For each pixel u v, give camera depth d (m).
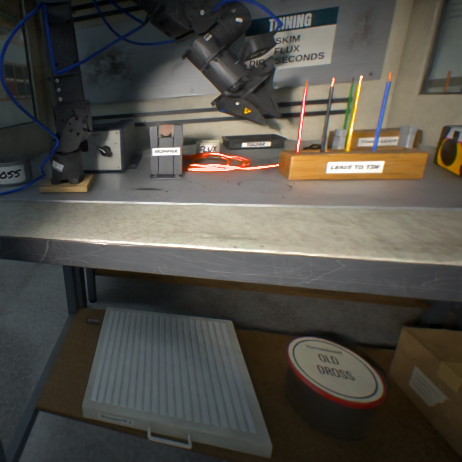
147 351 0.922
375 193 0.374
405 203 0.337
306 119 0.757
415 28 0.630
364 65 0.688
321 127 0.753
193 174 0.537
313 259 0.257
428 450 0.654
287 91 0.751
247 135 0.786
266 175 0.492
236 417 0.715
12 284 1.728
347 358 0.745
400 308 1.294
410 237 0.272
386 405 0.751
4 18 4.242
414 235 0.275
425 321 1.090
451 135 0.432
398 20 0.650
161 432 0.728
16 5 4.574
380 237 0.277
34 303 1.543
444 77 0.765
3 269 1.900
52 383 0.892
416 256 0.243
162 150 0.526
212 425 0.703
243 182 0.465
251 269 0.276
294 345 0.796
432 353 0.698
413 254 0.246
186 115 0.840
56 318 1.420
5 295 1.631
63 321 1.396
